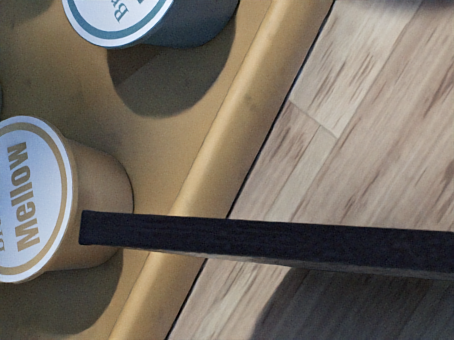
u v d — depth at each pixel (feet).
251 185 0.991
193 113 1.015
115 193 1.020
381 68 0.925
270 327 0.961
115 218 0.738
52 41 1.139
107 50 1.090
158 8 0.922
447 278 0.677
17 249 0.989
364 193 0.921
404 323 0.885
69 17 0.985
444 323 0.864
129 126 1.061
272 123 0.982
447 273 0.598
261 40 0.928
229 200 0.990
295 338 0.944
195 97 1.016
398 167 0.905
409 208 0.894
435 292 0.872
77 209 0.974
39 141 0.989
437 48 0.896
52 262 0.968
